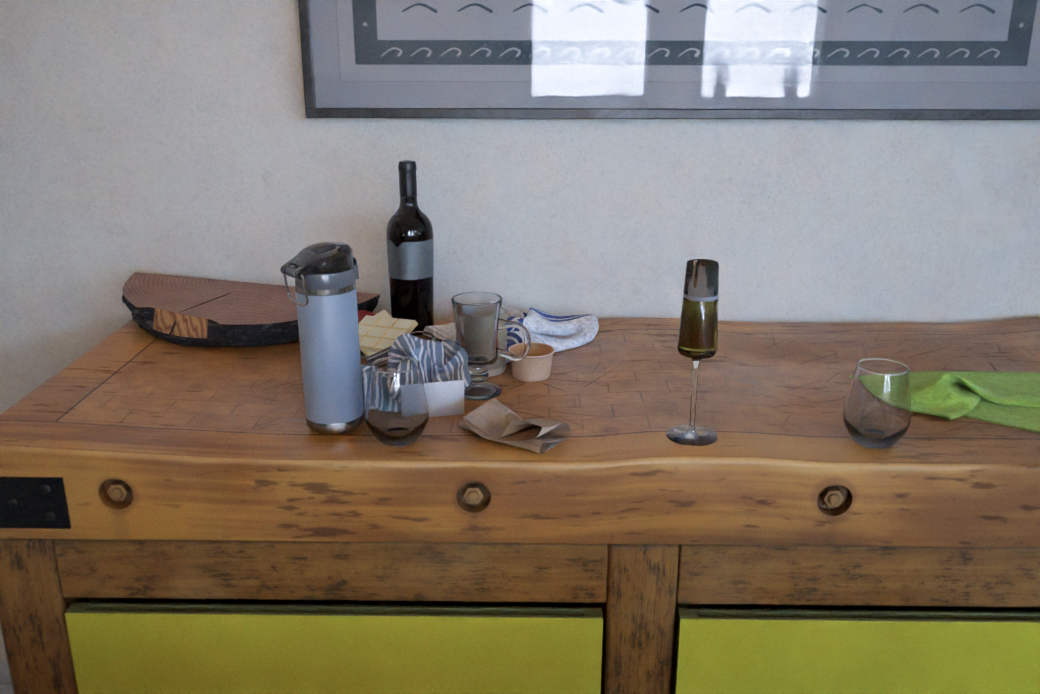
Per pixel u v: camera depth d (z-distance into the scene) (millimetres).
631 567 1305
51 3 1696
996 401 1419
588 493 1254
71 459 1251
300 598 1331
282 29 1704
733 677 1351
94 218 1818
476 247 1825
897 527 1264
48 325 1887
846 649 1333
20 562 1317
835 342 1711
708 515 1263
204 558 1313
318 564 1314
